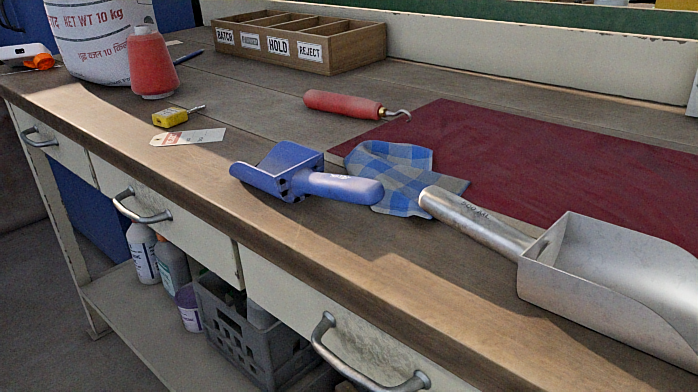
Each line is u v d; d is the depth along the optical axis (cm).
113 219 177.5
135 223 147.7
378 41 112.9
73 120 89.0
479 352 37.8
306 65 109.2
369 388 48.2
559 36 89.1
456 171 63.9
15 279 194.8
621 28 104.7
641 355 36.6
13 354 159.9
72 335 166.1
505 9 120.3
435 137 73.9
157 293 151.1
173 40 147.7
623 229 41.3
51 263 203.1
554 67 91.8
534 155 66.9
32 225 230.4
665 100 81.3
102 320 164.5
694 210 53.1
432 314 41.5
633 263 41.4
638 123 74.9
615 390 34.1
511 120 78.3
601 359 36.5
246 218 56.4
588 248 43.5
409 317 42.0
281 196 56.8
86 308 160.0
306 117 84.4
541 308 41.4
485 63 101.0
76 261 152.6
